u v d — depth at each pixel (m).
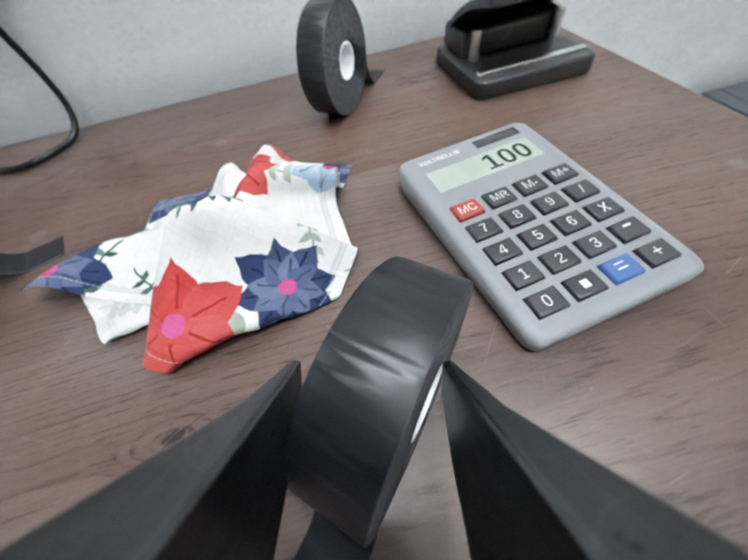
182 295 0.167
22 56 0.297
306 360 0.161
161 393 0.161
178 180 0.274
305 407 0.071
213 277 0.172
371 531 0.075
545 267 0.157
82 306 0.203
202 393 0.158
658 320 0.149
